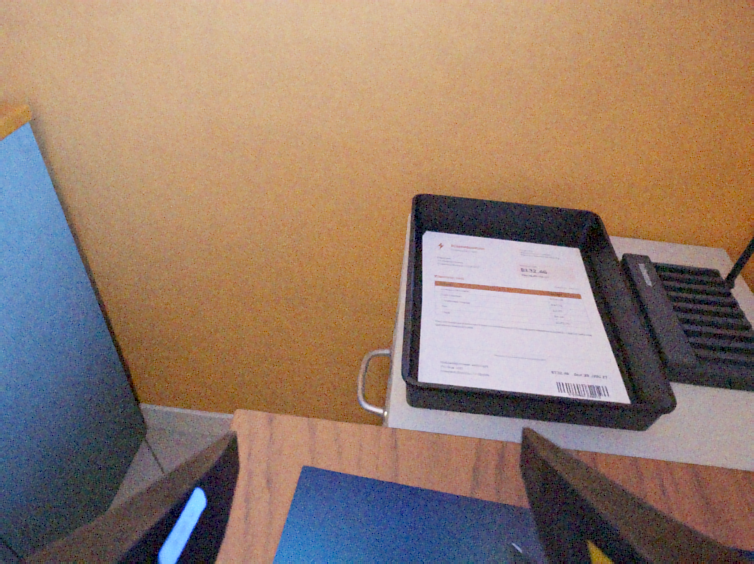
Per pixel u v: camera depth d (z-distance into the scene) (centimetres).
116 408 109.7
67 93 74.1
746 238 79.5
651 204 77.2
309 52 67.5
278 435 43.1
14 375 78.3
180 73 70.8
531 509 11.4
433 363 57.2
